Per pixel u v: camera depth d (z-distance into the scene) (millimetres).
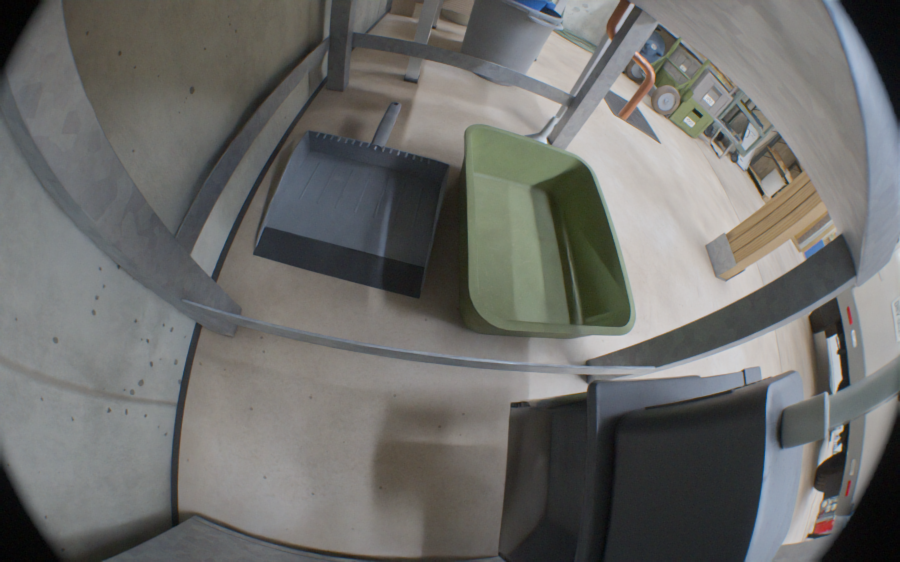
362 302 371
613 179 672
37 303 54
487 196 504
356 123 516
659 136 1018
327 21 441
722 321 203
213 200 263
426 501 278
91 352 111
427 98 611
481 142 464
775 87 60
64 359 77
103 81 76
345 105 535
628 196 659
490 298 416
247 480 233
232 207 352
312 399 302
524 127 656
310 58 395
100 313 126
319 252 379
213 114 241
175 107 174
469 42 683
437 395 342
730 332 190
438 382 350
